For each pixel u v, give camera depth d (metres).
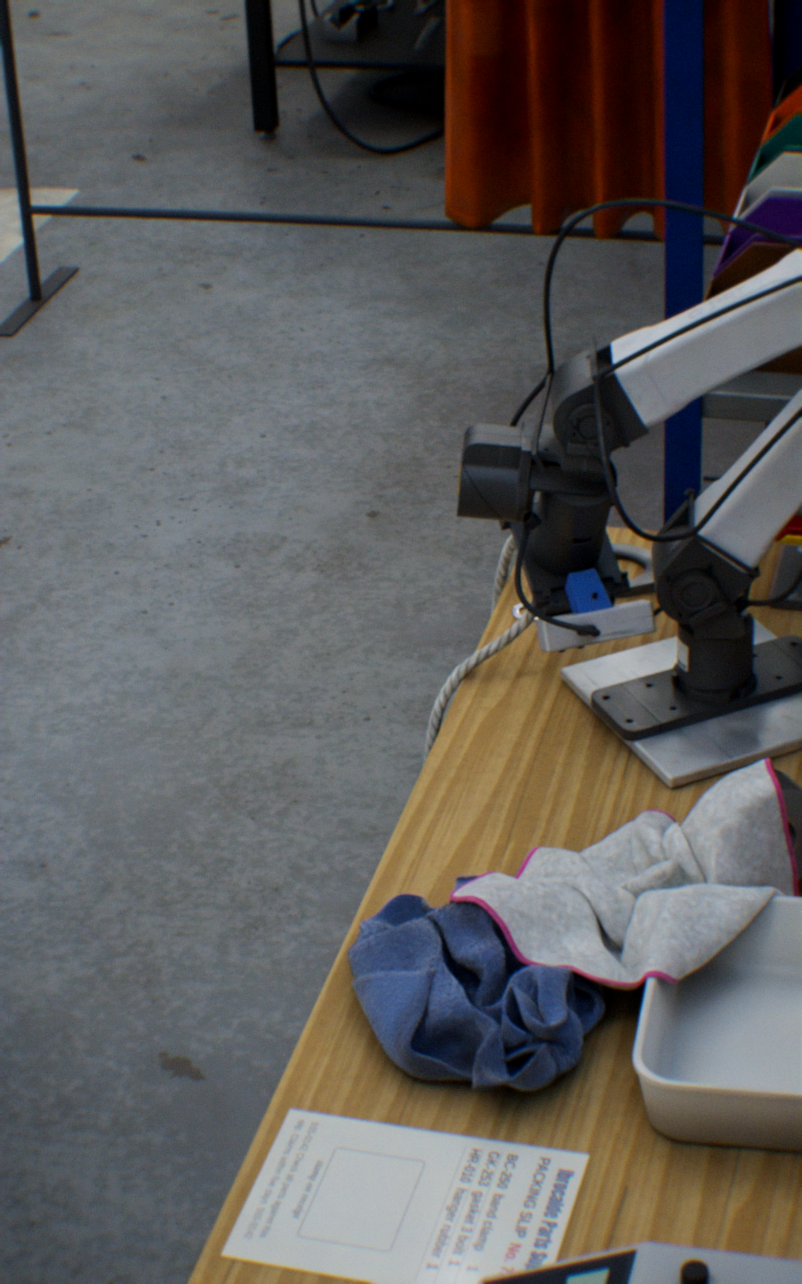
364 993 1.568
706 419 4.473
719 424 4.451
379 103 6.328
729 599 1.825
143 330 5.003
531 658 1.990
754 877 1.628
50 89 6.643
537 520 1.820
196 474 4.378
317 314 5.026
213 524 4.198
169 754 3.549
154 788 3.471
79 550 4.139
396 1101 1.514
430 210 5.558
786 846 1.640
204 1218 2.679
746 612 1.881
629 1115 1.489
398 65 5.898
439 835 1.772
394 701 3.648
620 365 1.719
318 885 3.241
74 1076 2.911
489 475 1.792
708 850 1.621
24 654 3.833
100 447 4.504
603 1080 1.520
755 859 1.627
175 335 4.968
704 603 1.821
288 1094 1.525
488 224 4.804
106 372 4.818
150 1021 3.000
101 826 3.391
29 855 3.336
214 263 5.327
